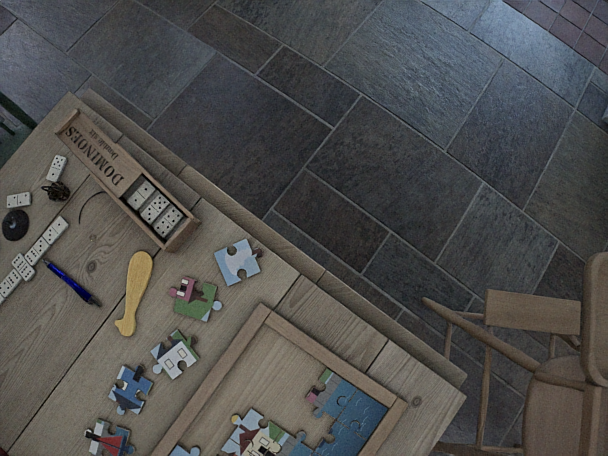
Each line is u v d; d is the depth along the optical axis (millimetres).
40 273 546
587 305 540
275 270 553
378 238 1331
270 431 493
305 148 1399
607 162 1409
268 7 1539
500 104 1454
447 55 1499
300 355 522
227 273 545
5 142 918
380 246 1328
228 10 1538
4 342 522
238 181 1370
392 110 1437
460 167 1392
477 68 1489
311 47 1495
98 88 1451
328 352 516
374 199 1361
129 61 1478
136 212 560
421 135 1420
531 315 952
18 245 555
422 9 1550
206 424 499
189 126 1415
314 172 1379
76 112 549
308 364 520
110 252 555
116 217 566
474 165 1394
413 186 1373
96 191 575
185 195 575
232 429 499
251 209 1348
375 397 503
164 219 536
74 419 501
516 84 1477
